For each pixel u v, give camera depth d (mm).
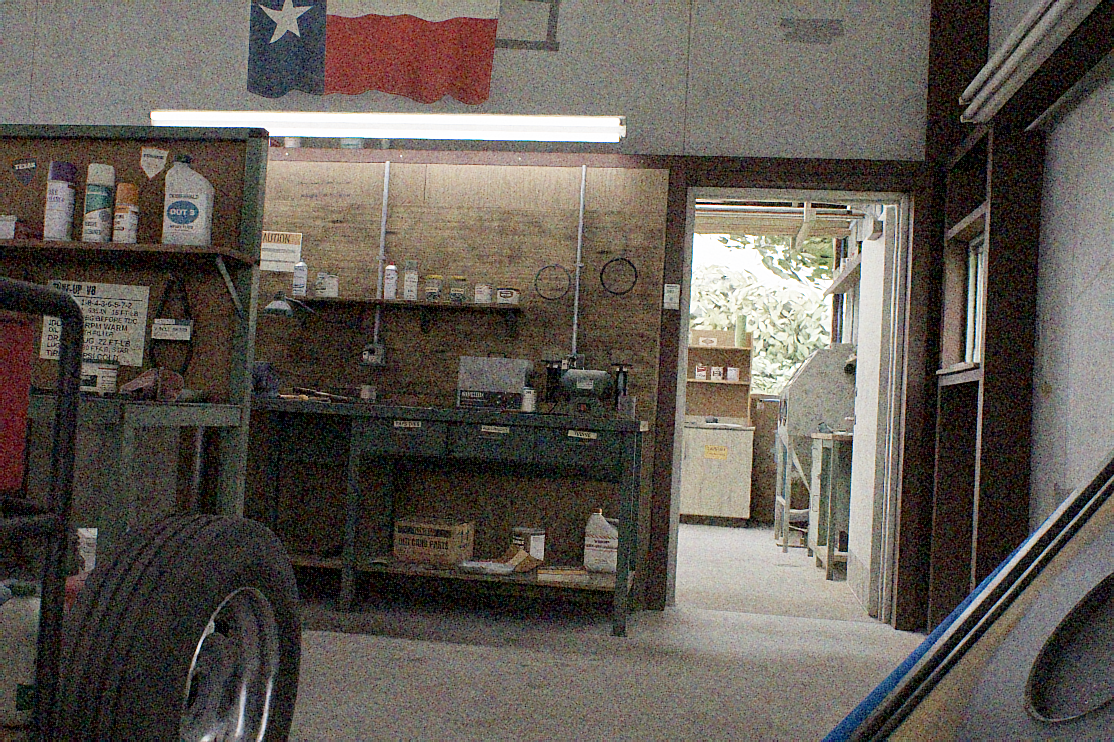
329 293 5029
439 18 5293
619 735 2899
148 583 1718
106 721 1608
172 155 2536
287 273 5205
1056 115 3877
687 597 5276
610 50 5234
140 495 5259
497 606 4732
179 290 2516
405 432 4364
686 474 9085
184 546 1795
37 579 4709
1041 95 3780
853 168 4835
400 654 3702
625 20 5230
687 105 5167
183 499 5226
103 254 2433
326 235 5185
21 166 2593
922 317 4757
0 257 2589
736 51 5145
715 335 9654
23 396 1111
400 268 5122
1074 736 1602
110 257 2481
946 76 4888
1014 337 3968
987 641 2198
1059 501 3576
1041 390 3845
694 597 5288
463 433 4367
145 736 1614
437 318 5083
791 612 4983
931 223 4772
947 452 4598
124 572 1740
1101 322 3297
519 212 5051
